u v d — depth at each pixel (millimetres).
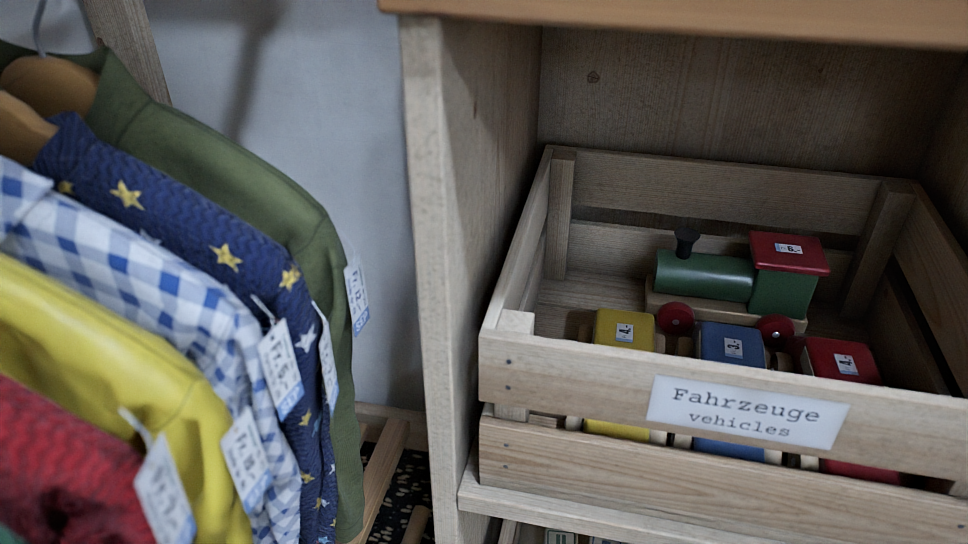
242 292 361
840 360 512
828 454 412
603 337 533
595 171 644
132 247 314
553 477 481
